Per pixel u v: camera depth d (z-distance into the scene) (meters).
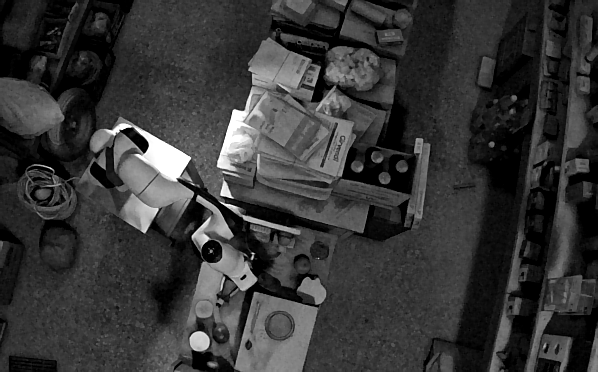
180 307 2.981
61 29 2.777
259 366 2.100
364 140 2.218
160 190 1.647
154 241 3.035
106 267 2.991
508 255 2.422
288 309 2.146
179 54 3.236
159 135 3.141
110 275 2.984
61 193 2.782
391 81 2.329
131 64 3.206
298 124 1.956
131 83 3.186
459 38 3.379
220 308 2.256
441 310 3.071
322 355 2.986
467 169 3.227
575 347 1.718
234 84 3.224
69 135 2.907
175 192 1.665
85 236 3.012
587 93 2.080
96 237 3.016
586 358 1.713
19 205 3.014
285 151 1.979
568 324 1.934
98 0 3.092
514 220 2.457
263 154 1.978
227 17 3.298
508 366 2.228
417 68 3.319
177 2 3.297
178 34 3.258
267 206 2.303
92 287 2.965
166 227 2.836
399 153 2.096
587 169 1.951
